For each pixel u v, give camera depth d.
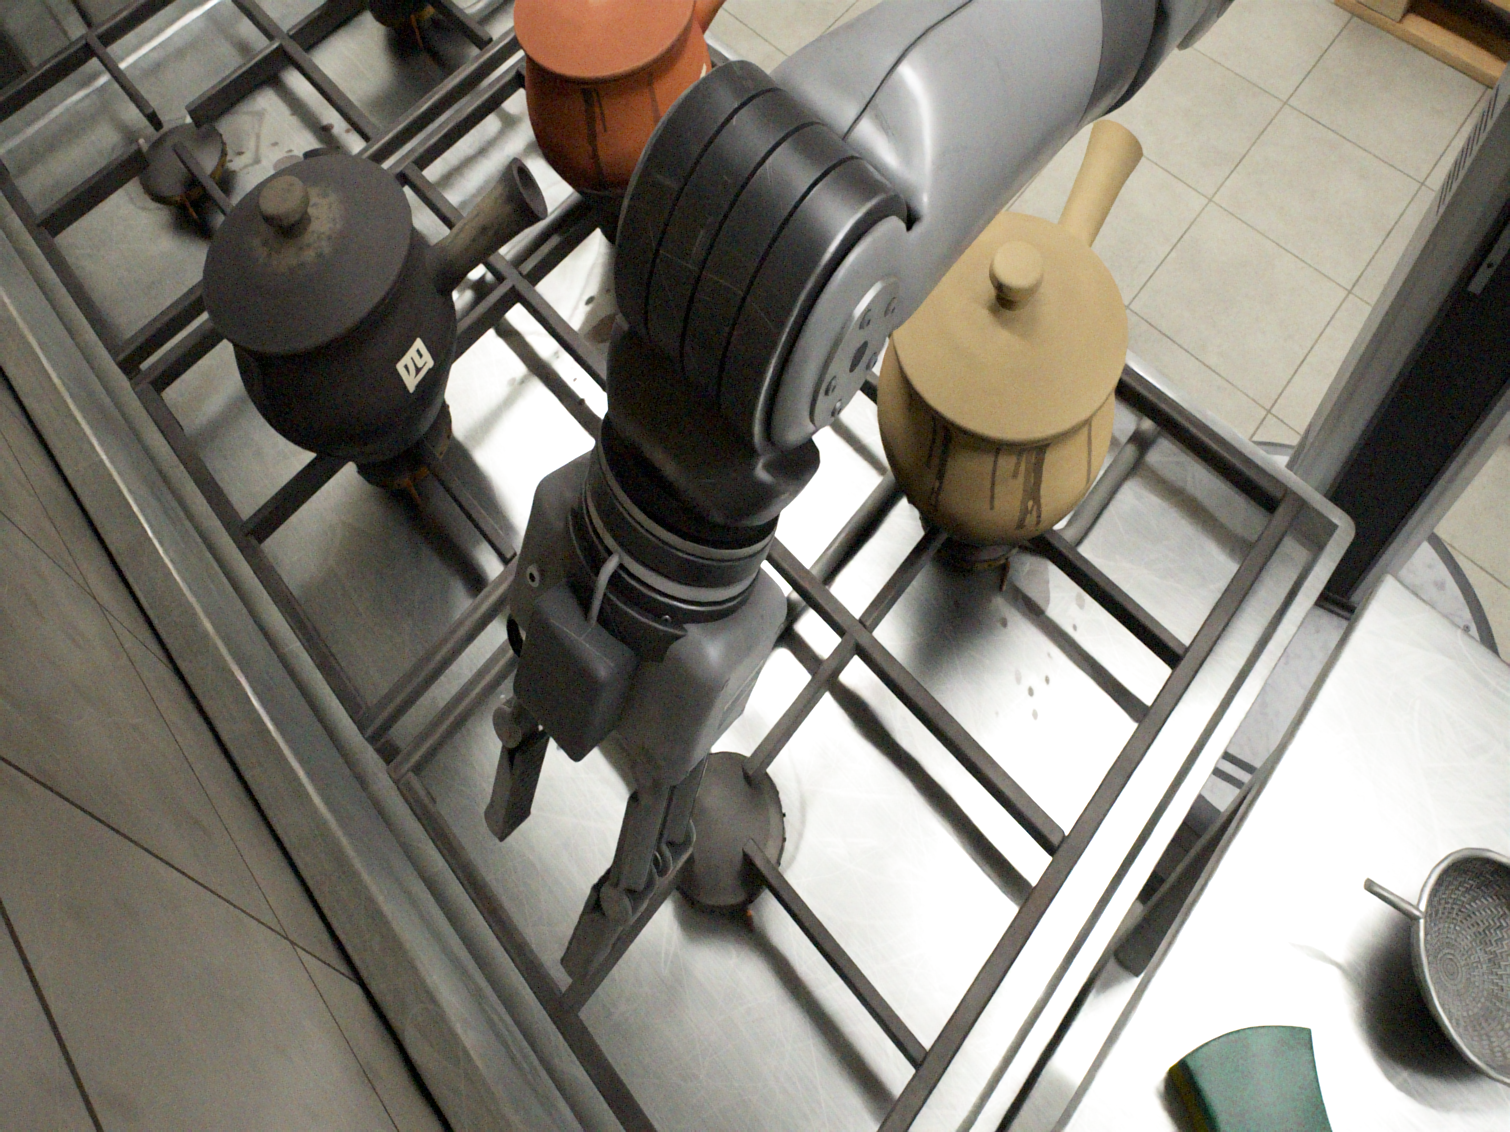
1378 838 0.556
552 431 0.882
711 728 0.319
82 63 1.077
